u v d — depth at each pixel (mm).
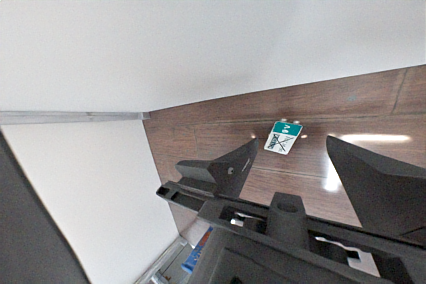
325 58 63
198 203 72
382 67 78
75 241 197
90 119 192
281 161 151
